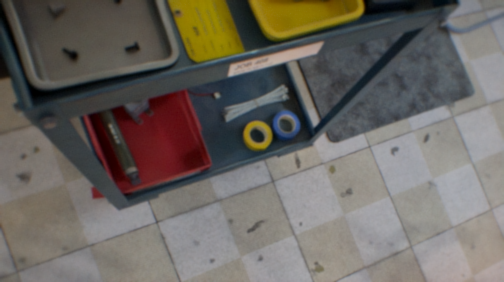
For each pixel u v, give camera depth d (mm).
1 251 811
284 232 978
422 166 1112
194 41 370
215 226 934
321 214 1011
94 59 343
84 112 334
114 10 353
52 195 852
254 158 811
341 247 1013
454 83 1173
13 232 822
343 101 707
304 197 1005
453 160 1142
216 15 380
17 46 330
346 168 1049
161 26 351
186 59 367
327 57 1071
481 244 1127
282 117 862
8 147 841
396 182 1083
